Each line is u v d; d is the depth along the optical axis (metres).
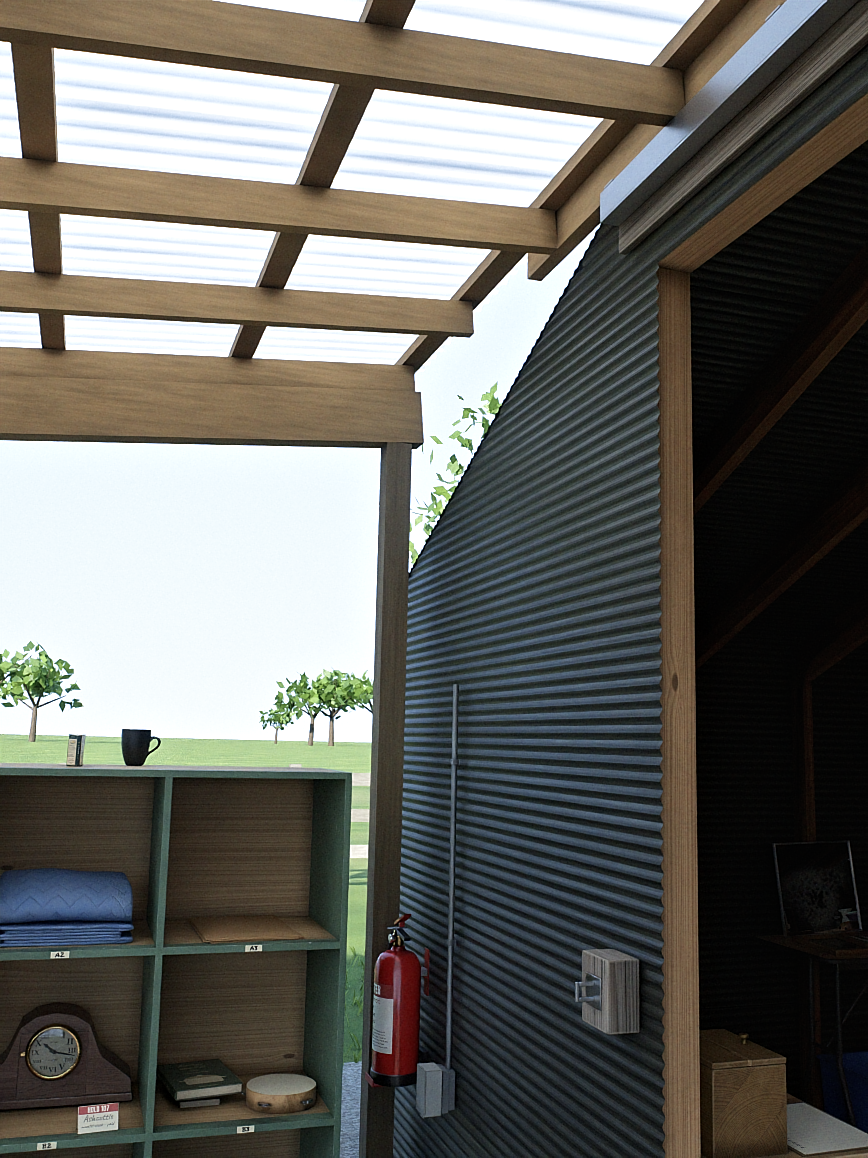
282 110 2.269
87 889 2.912
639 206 2.325
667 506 2.241
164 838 2.872
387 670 3.640
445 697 3.445
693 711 2.195
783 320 2.908
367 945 3.555
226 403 3.591
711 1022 4.491
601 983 2.143
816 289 2.817
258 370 3.666
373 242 2.945
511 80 2.001
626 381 2.381
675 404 2.280
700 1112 2.260
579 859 2.444
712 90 1.969
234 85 2.166
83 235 2.788
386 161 2.500
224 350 3.719
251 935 2.972
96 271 3.013
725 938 4.564
